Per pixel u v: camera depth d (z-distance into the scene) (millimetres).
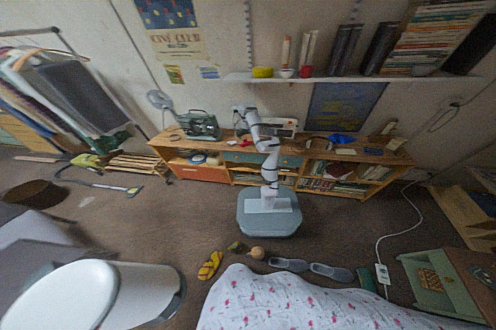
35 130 1361
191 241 1346
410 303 983
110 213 1604
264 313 722
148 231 1436
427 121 1092
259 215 1202
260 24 829
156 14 874
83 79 1093
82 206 1690
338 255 1205
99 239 1404
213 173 1624
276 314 722
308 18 777
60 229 1136
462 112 1003
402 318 712
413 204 1493
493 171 1249
